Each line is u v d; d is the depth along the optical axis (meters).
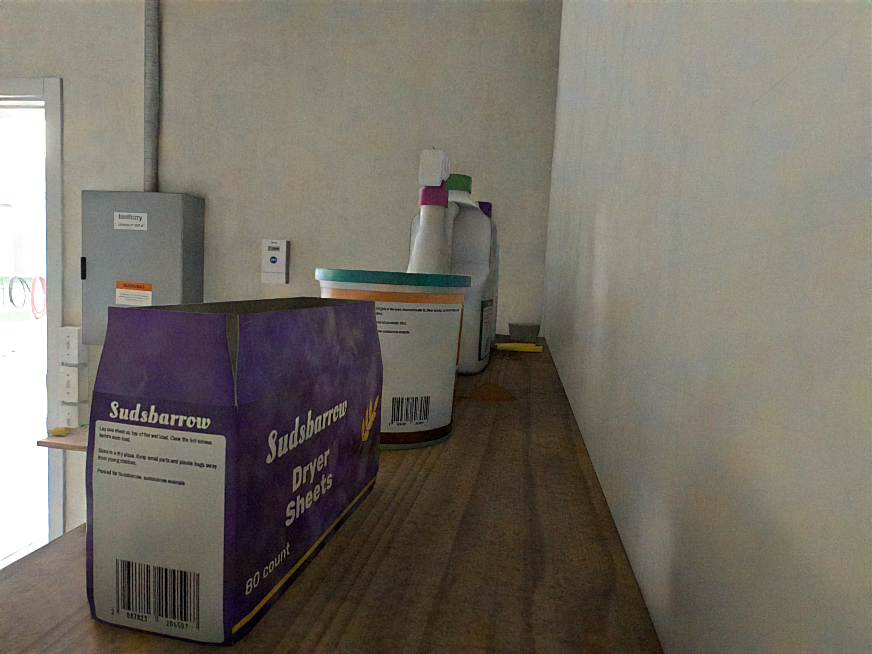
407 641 0.202
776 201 0.139
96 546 0.199
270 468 0.207
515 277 1.669
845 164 0.110
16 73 1.867
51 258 1.885
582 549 0.279
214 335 0.186
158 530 0.192
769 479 0.133
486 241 0.782
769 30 0.150
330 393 0.260
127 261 1.723
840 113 0.112
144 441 0.191
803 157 0.127
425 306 0.411
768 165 0.145
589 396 0.468
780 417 0.130
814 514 0.113
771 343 0.137
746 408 0.149
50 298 1.897
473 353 0.748
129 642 0.194
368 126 1.702
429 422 0.428
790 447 0.124
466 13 1.632
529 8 1.605
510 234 1.662
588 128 0.621
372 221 1.722
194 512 0.189
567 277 0.782
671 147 0.247
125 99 1.815
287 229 1.766
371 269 1.734
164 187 1.818
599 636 0.211
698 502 0.182
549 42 1.604
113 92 1.820
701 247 0.196
